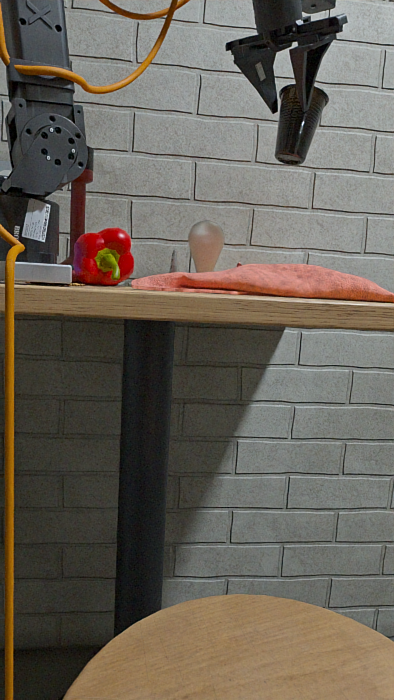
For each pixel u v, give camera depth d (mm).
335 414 932
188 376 891
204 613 416
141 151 826
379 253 896
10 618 400
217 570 953
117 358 872
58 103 418
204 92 823
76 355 863
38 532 903
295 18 550
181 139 830
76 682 339
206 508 932
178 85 817
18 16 391
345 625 411
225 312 413
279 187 859
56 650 935
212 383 897
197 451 913
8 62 389
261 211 862
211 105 827
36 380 862
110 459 897
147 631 391
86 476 897
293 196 864
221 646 378
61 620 933
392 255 899
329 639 393
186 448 910
